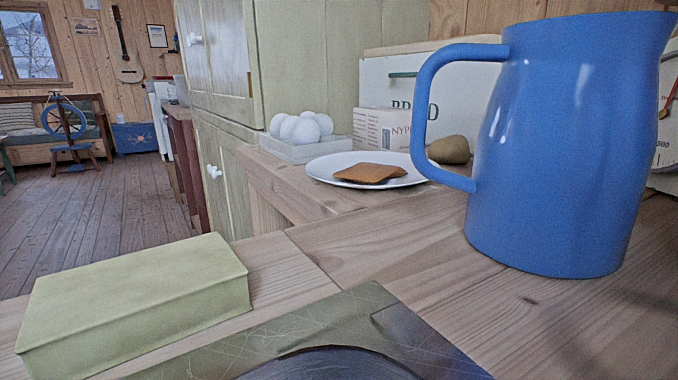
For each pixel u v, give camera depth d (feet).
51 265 6.207
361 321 0.557
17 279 5.783
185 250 0.640
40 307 0.485
